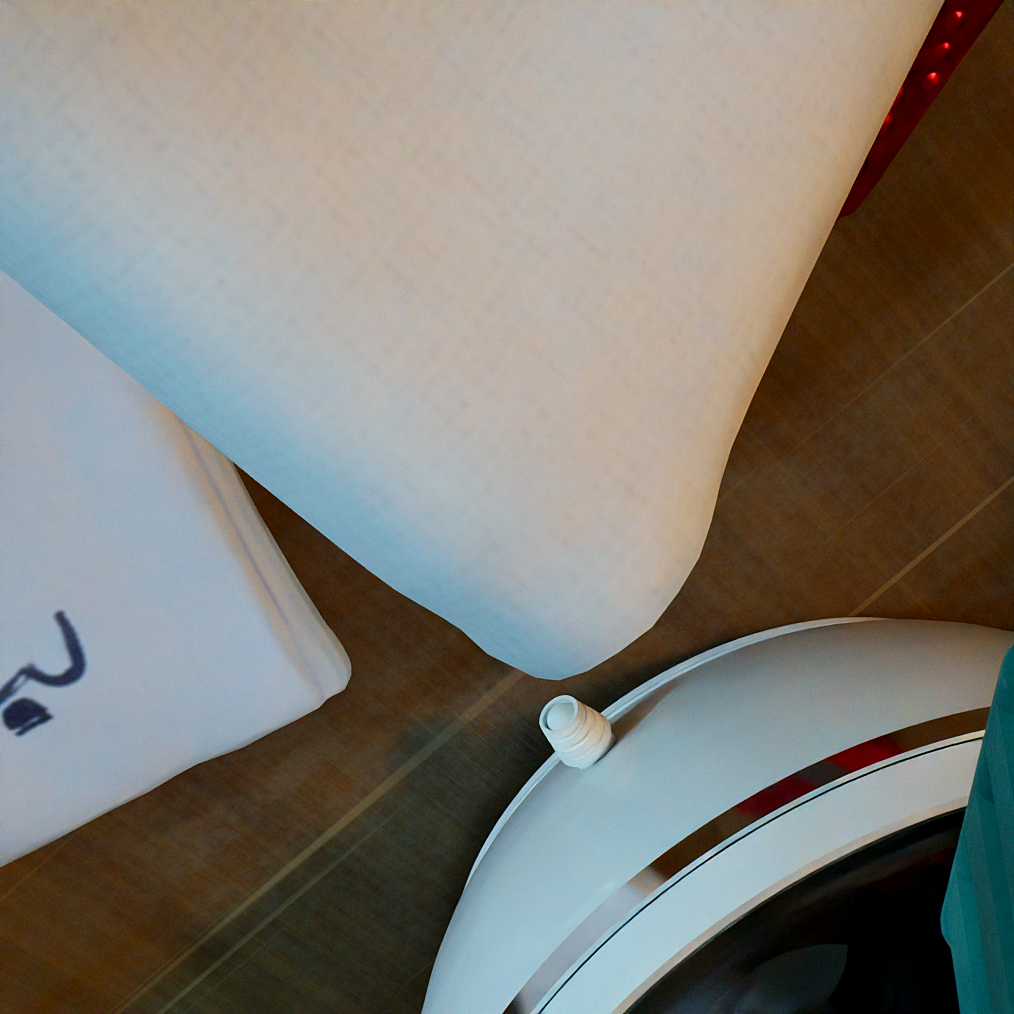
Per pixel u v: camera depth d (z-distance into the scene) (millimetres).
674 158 187
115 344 176
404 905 479
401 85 178
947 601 485
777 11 193
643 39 187
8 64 164
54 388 379
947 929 133
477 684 455
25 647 406
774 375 440
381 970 486
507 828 452
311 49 174
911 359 449
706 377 188
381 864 471
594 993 401
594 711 437
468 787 468
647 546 185
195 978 471
